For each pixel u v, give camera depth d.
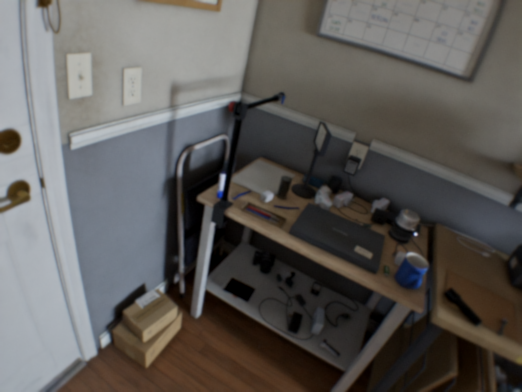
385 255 1.109
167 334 1.383
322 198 1.280
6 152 0.656
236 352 1.462
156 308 1.334
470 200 1.223
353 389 1.405
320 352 1.312
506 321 0.844
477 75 1.047
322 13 1.206
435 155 1.227
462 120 1.130
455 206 1.262
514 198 1.127
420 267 0.986
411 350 0.979
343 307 1.558
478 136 1.122
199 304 1.525
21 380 0.950
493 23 0.947
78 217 0.943
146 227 1.297
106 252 1.130
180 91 1.133
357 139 1.356
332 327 1.439
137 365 1.301
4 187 0.689
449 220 1.295
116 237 1.148
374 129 1.306
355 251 1.046
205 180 1.465
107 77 0.831
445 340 1.143
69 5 0.646
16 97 0.633
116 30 0.789
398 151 1.280
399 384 1.228
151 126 1.074
